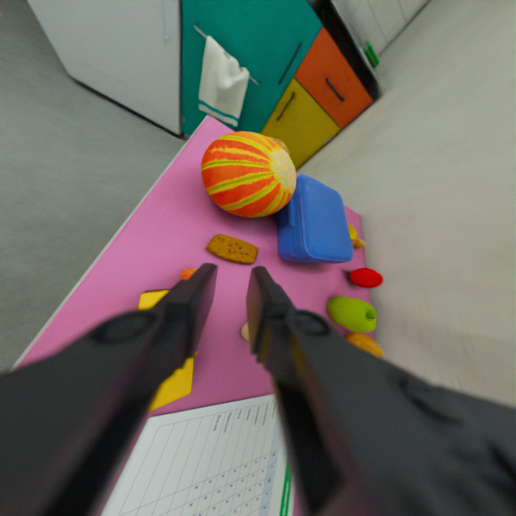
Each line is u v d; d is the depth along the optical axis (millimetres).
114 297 129
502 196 270
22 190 572
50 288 543
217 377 153
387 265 379
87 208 658
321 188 244
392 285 354
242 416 154
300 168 1087
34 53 710
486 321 235
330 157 806
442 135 391
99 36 588
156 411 124
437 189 355
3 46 657
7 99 618
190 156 209
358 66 835
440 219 329
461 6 497
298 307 238
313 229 198
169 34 560
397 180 445
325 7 675
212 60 581
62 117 699
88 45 616
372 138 599
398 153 477
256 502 141
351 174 619
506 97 317
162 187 176
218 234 187
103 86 752
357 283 304
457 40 461
